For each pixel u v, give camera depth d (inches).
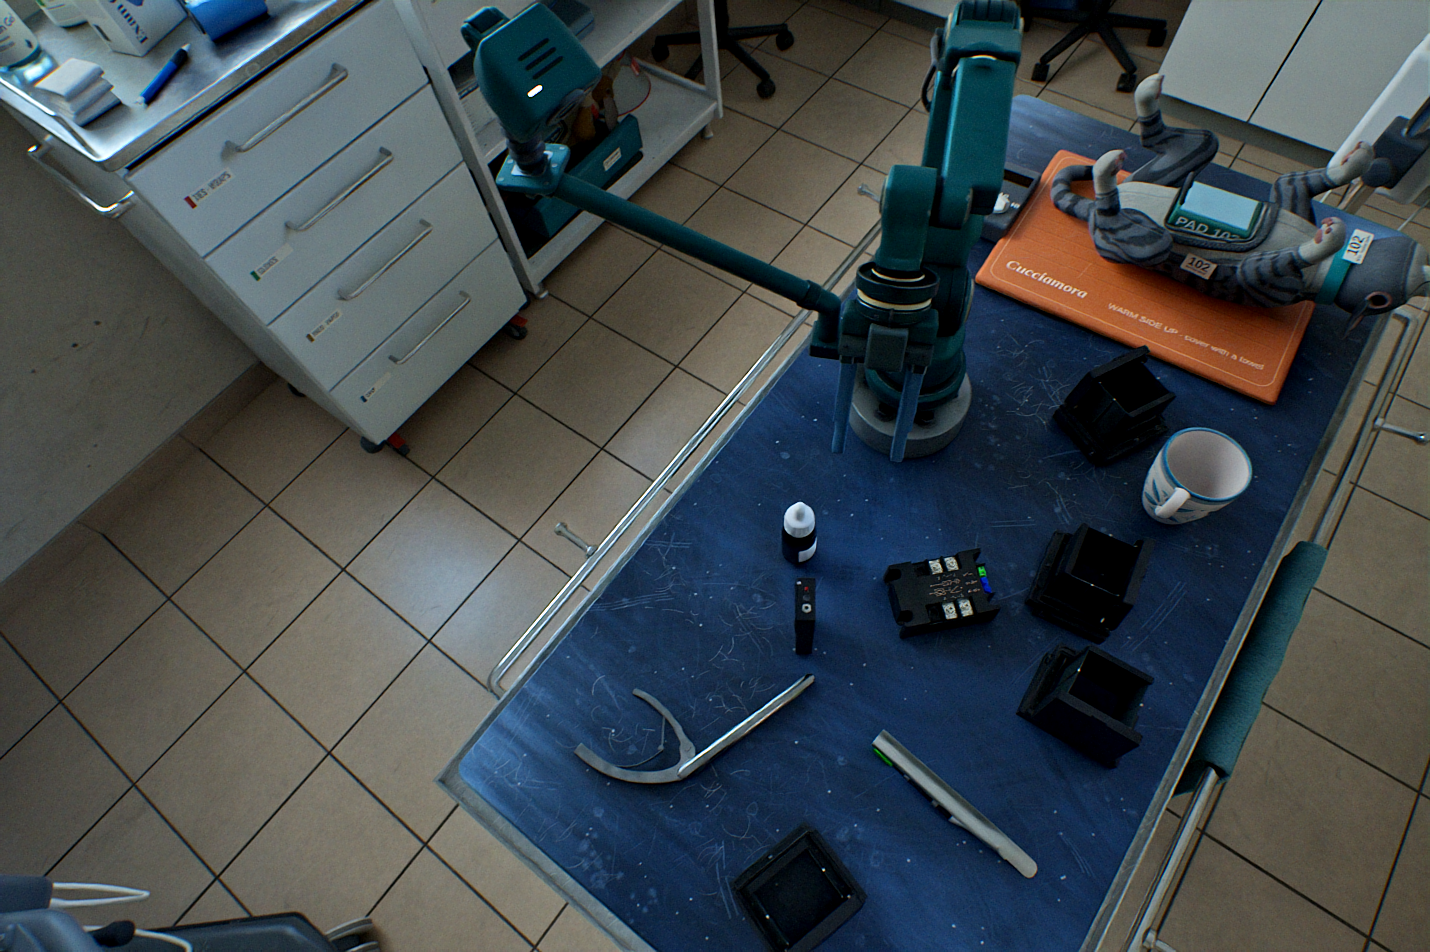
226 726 63.13
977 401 37.29
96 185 50.45
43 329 59.97
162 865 58.51
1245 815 54.92
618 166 82.20
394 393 66.83
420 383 68.81
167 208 44.34
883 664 31.87
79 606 69.10
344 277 56.57
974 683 31.26
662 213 86.28
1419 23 66.32
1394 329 72.74
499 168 77.68
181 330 68.95
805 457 36.55
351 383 62.32
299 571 69.17
